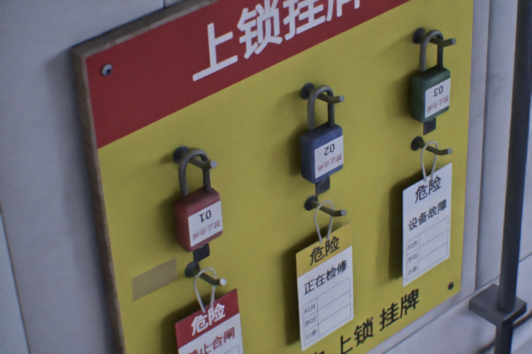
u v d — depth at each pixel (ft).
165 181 3.611
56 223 3.486
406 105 4.214
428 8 4.095
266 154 3.850
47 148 3.364
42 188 3.405
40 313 3.574
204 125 3.628
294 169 3.963
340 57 3.903
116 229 3.555
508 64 4.633
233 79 3.634
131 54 3.346
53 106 3.323
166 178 3.609
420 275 4.549
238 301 4.030
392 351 4.845
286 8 3.665
